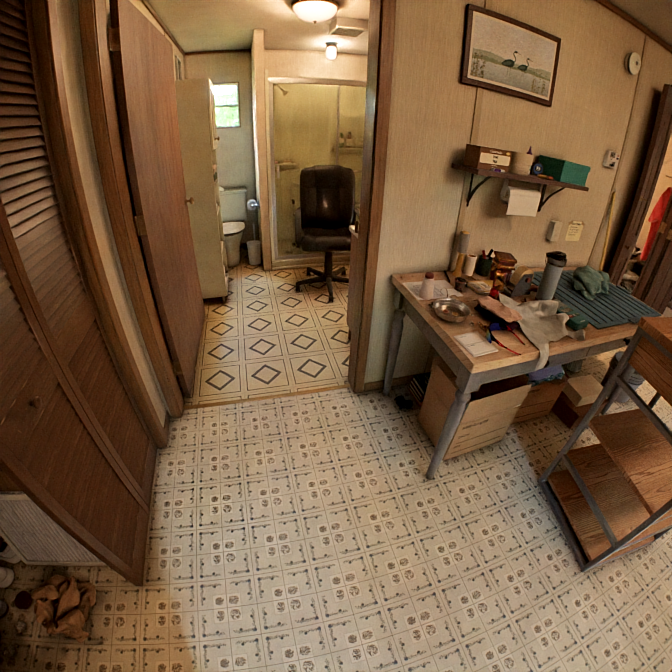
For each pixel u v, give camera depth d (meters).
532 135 1.316
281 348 2.326
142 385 1.376
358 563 1.148
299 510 1.344
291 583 1.077
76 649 0.751
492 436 1.587
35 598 0.812
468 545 1.186
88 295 1.026
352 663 0.835
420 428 1.742
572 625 0.842
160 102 1.448
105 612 0.888
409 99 1.140
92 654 0.753
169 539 1.182
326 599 1.029
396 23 0.959
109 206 1.093
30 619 0.787
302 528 1.274
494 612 0.943
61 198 0.841
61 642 0.756
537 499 1.333
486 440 1.590
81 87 0.838
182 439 1.635
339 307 2.819
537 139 1.331
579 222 1.674
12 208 0.613
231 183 3.564
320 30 2.229
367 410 1.856
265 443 1.648
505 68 1.100
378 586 1.068
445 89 1.137
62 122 0.742
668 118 1.280
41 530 0.911
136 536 1.075
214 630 0.906
